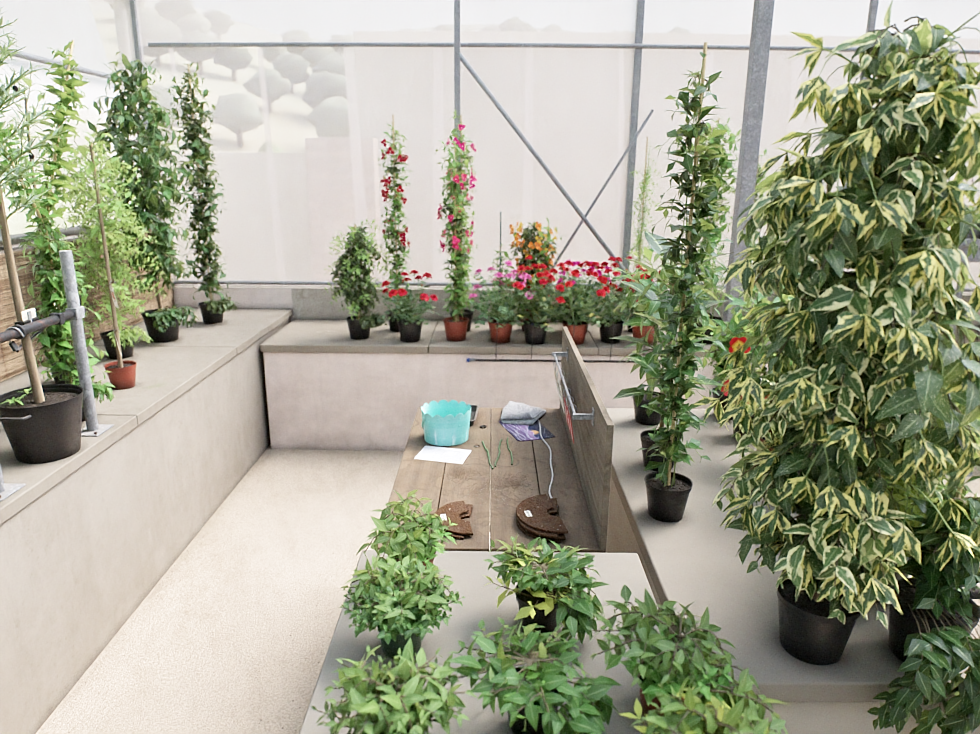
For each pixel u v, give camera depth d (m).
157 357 3.771
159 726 2.290
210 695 2.432
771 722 1.129
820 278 1.122
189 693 2.439
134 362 3.279
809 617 1.391
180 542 3.328
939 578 1.377
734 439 2.662
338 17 4.688
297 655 2.642
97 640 2.615
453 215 4.260
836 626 1.383
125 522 2.818
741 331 2.570
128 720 2.313
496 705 1.239
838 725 1.426
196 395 3.499
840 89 1.121
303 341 4.490
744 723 0.980
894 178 1.159
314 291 5.104
